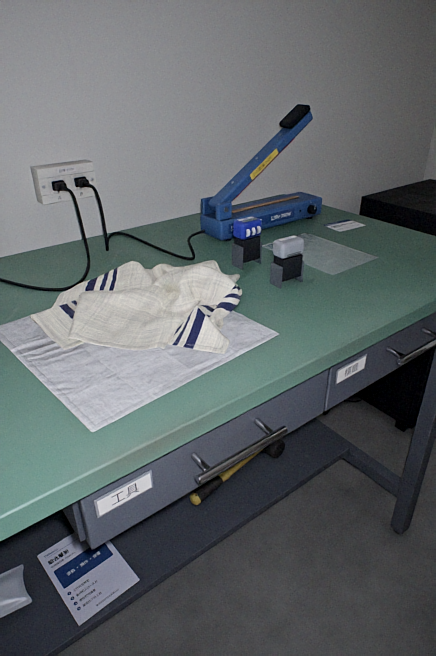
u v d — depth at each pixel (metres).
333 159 1.491
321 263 0.930
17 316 0.752
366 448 1.669
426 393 1.133
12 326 0.722
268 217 1.082
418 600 1.205
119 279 0.827
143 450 0.503
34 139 0.939
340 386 0.793
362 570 1.276
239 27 1.115
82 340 0.673
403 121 1.630
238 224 0.872
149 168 1.116
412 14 1.451
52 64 0.907
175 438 0.527
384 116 1.559
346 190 1.589
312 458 1.374
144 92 1.037
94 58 0.948
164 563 1.094
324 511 1.441
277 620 1.165
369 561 1.298
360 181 1.616
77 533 0.586
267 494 1.263
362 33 1.358
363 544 1.343
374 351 0.818
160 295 0.763
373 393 1.783
